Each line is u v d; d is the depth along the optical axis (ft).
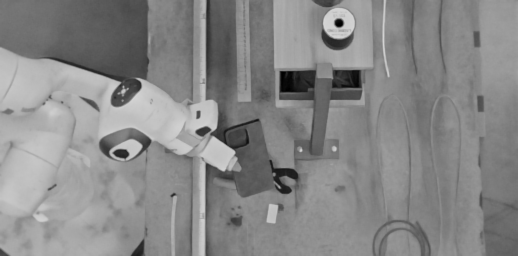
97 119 9.182
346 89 7.253
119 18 11.741
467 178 8.387
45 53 11.665
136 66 11.616
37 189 7.829
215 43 8.666
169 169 8.441
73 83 7.560
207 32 8.688
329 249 8.281
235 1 8.743
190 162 8.451
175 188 8.407
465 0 8.713
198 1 8.706
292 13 6.771
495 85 11.504
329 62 6.695
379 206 8.349
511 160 11.319
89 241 8.950
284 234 8.313
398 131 8.480
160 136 7.459
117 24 11.726
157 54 8.653
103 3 11.782
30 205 7.830
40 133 7.812
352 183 8.393
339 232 8.309
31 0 11.803
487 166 11.309
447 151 8.437
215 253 8.288
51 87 7.285
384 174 8.405
